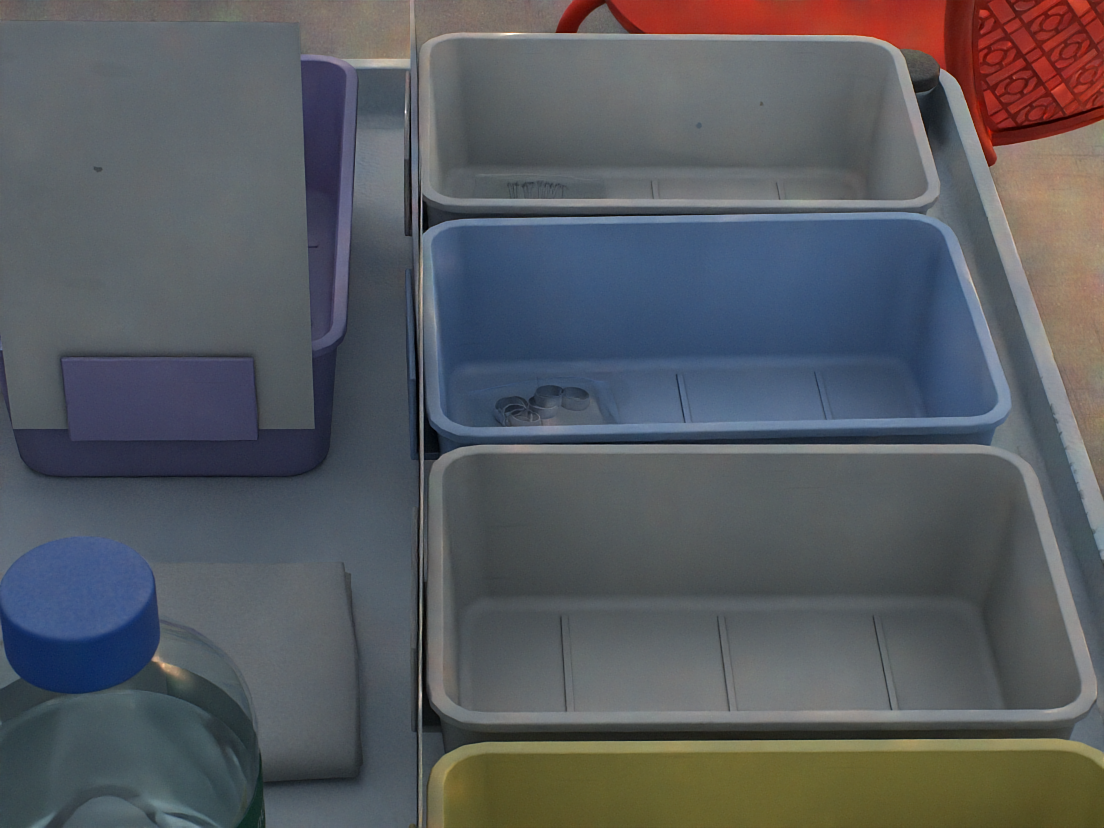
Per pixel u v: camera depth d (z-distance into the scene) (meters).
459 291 0.857
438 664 0.679
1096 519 0.789
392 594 0.788
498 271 0.855
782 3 1.858
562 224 0.847
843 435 0.767
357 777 0.727
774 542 0.773
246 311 0.775
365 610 0.782
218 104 0.728
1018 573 0.747
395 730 0.742
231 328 0.778
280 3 2.759
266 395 0.795
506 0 2.780
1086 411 2.233
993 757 0.662
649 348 0.877
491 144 0.967
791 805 0.669
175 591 0.765
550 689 0.754
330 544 0.806
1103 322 2.339
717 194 0.967
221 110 0.730
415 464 0.839
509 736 0.670
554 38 0.943
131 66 0.719
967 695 0.757
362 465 0.837
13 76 0.720
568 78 0.952
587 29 2.735
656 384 0.872
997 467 0.758
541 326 0.869
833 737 0.675
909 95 0.918
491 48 0.944
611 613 0.780
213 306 0.773
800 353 0.883
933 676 0.763
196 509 0.817
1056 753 0.662
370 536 0.810
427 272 0.822
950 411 0.831
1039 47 1.670
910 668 0.765
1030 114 1.749
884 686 0.759
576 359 0.877
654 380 0.874
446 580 0.722
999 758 0.662
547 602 0.781
